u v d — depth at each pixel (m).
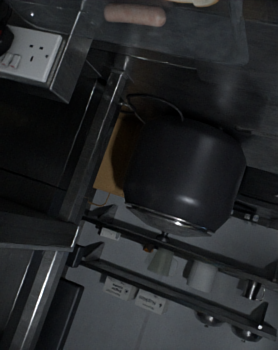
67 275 3.113
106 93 0.844
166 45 0.650
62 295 1.084
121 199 3.117
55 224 0.747
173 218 0.947
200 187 0.935
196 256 2.604
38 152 0.943
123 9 0.553
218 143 0.949
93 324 2.987
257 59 0.530
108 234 2.882
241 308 2.743
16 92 0.991
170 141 0.943
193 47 0.556
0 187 0.951
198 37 0.524
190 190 0.927
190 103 0.895
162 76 0.790
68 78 0.649
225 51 0.537
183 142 0.935
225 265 2.548
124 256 3.024
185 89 0.819
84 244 3.125
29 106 0.974
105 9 0.569
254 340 2.467
